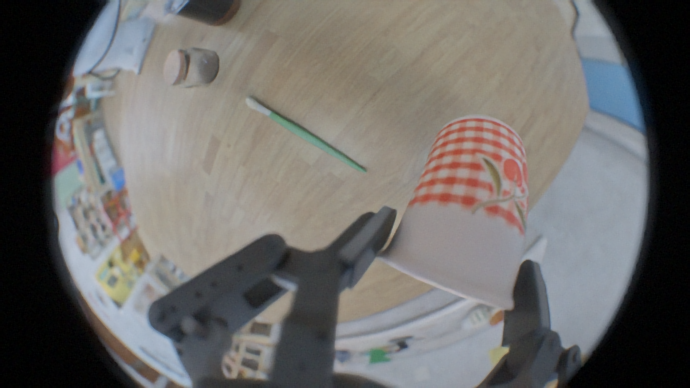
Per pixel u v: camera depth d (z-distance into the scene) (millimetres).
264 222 308
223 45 161
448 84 193
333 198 278
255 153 244
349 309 505
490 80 180
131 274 1875
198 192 282
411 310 582
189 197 291
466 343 541
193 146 235
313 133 231
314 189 271
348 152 243
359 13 154
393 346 709
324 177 261
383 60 185
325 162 250
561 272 322
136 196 314
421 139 232
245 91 199
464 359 453
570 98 145
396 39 170
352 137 233
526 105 187
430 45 169
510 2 93
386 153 243
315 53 181
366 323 687
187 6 58
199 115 209
